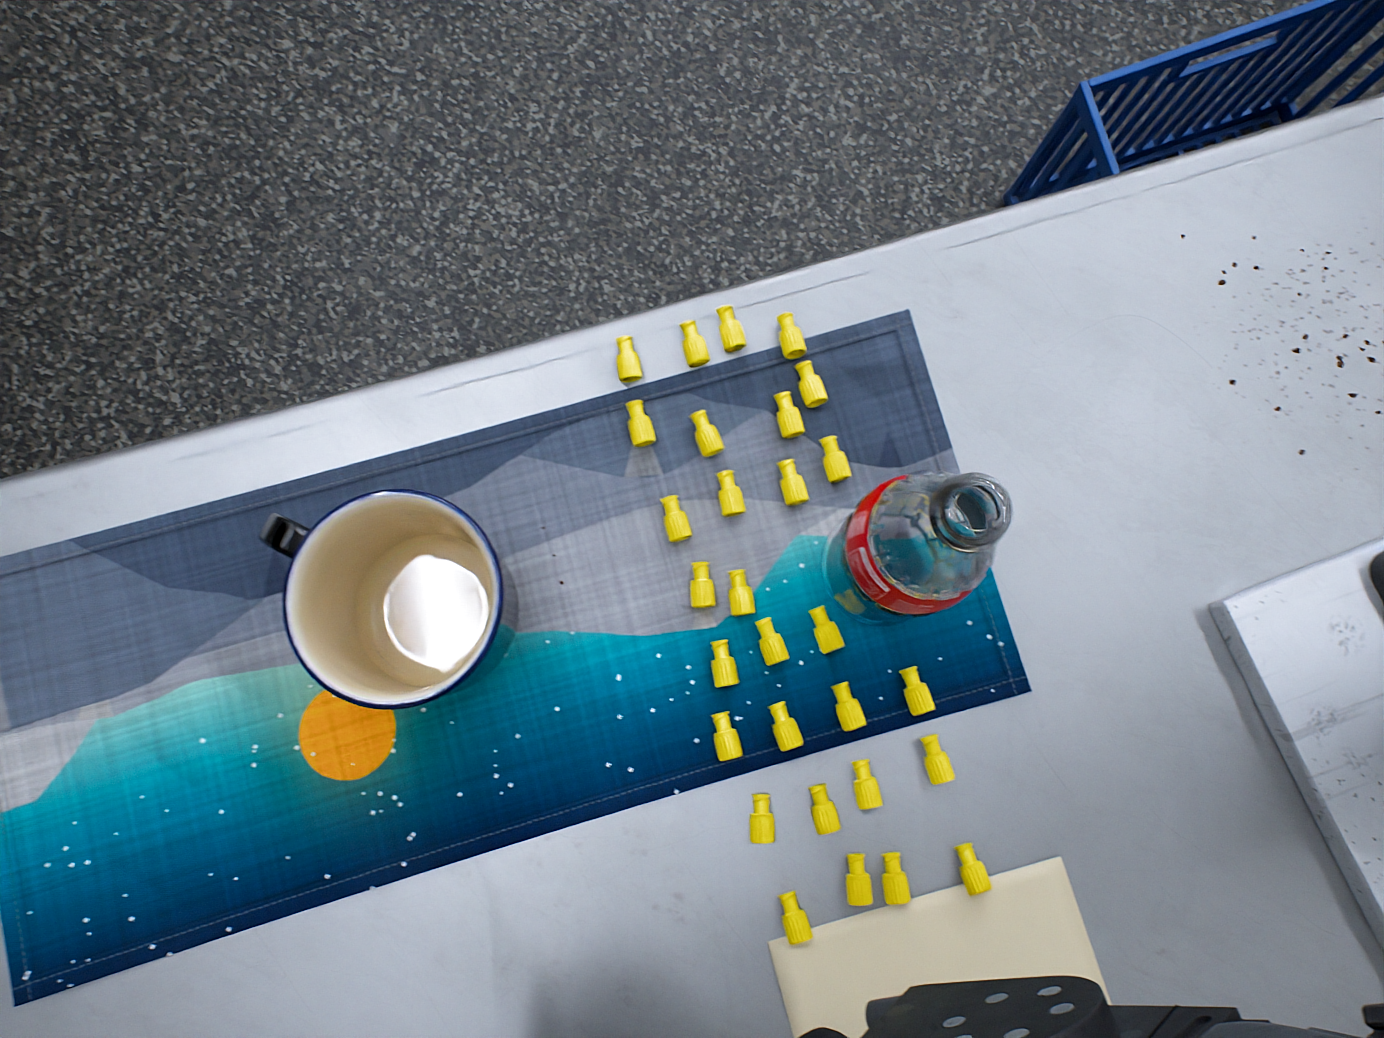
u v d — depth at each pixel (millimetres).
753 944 528
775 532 551
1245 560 552
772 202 1509
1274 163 578
